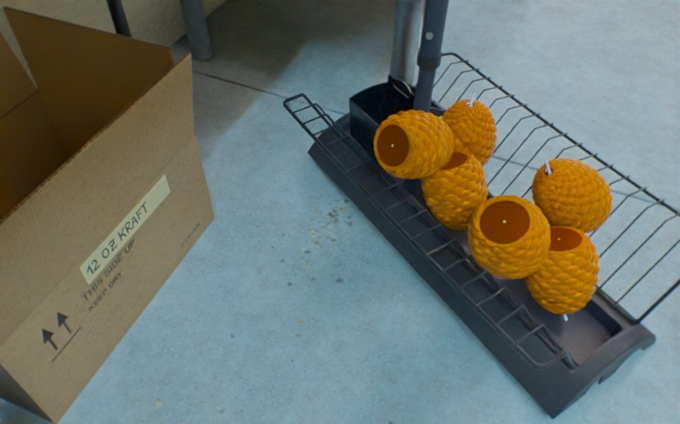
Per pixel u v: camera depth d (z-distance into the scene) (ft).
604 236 2.618
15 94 2.408
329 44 3.741
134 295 2.227
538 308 2.253
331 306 2.347
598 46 3.748
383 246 2.568
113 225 1.971
